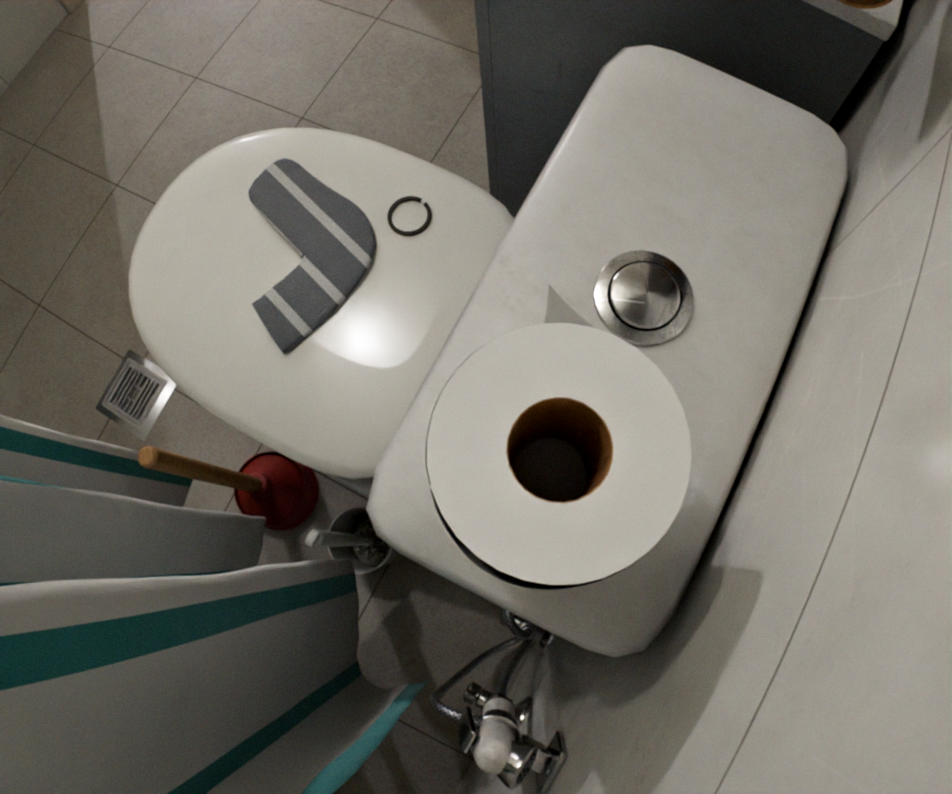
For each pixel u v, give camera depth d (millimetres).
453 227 738
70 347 1197
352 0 1386
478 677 1042
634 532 251
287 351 703
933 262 232
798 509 264
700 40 517
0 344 1203
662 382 265
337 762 507
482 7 607
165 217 755
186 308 722
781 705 191
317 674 692
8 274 1242
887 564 173
